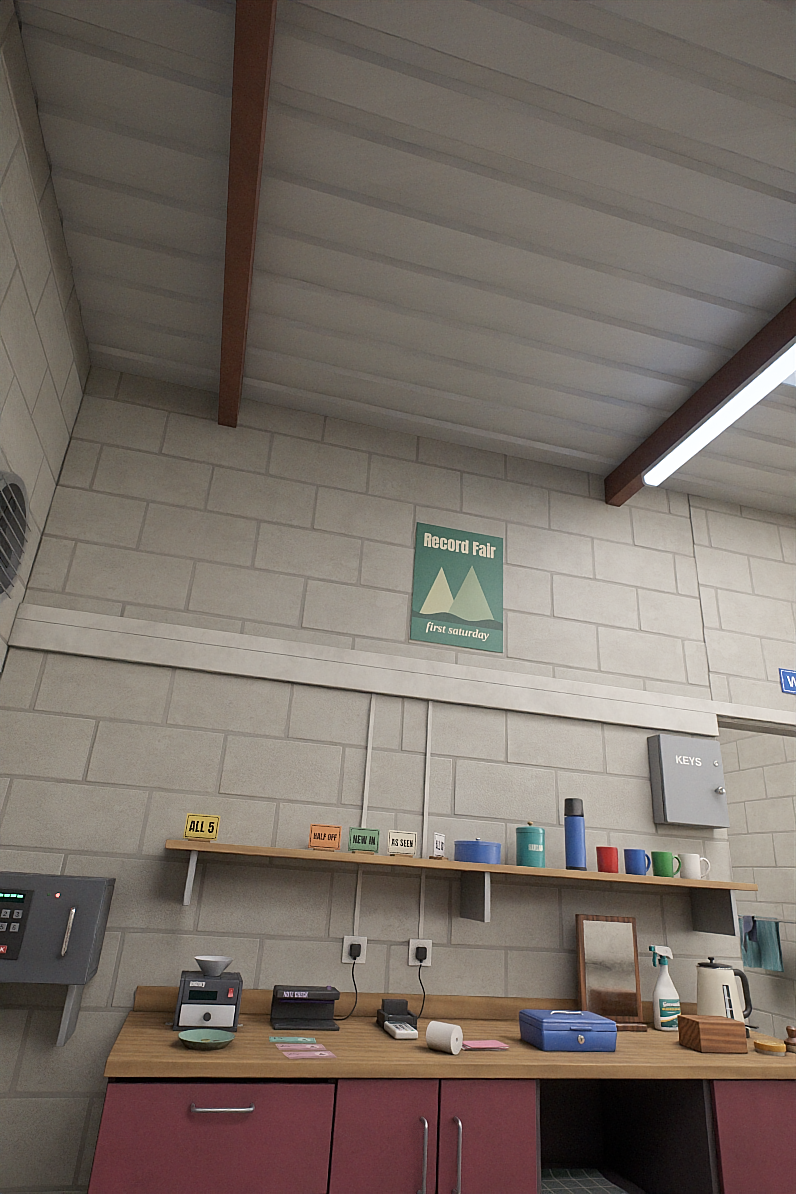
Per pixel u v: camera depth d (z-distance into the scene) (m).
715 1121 1.929
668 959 2.664
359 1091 1.726
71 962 1.946
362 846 2.399
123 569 2.659
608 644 3.113
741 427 3.087
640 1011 2.433
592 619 3.138
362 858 2.243
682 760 2.890
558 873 2.395
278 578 2.813
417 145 1.996
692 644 3.234
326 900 2.423
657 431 3.050
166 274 2.463
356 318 2.600
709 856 2.866
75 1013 2.056
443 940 2.475
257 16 1.554
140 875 2.301
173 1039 1.833
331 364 2.875
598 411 3.013
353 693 2.720
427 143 1.989
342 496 3.029
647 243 2.223
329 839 2.378
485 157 2.017
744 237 2.206
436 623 2.920
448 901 2.530
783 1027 4.397
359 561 2.938
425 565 3.007
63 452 2.739
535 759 2.819
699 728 3.041
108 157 2.067
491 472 3.292
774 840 4.695
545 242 2.269
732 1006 2.413
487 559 3.102
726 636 3.303
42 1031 2.085
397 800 2.613
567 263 2.313
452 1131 1.747
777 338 2.401
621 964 2.474
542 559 3.186
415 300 2.502
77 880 2.021
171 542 2.748
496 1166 1.744
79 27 1.768
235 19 1.563
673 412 3.021
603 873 2.437
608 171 2.010
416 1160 1.705
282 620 2.752
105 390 2.915
